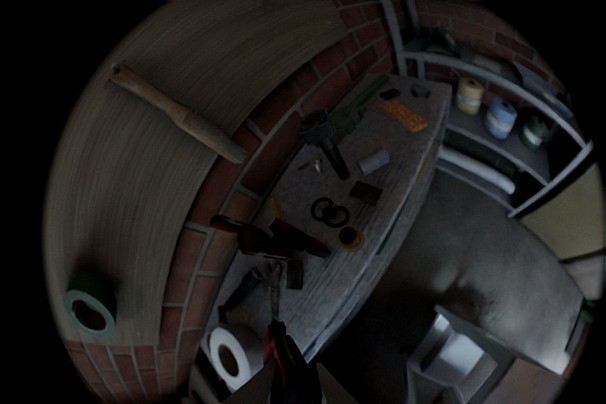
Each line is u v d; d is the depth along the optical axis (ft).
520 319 1.594
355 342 3.172
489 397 0.322
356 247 0.812
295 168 1.164
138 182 0.419
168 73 0.249
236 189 1.025
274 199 1.130
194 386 1.120
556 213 0.865
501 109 0.933
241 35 0.339
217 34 0.257
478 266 2.468
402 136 0.873
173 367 1.003
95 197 0.222
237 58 0.437
